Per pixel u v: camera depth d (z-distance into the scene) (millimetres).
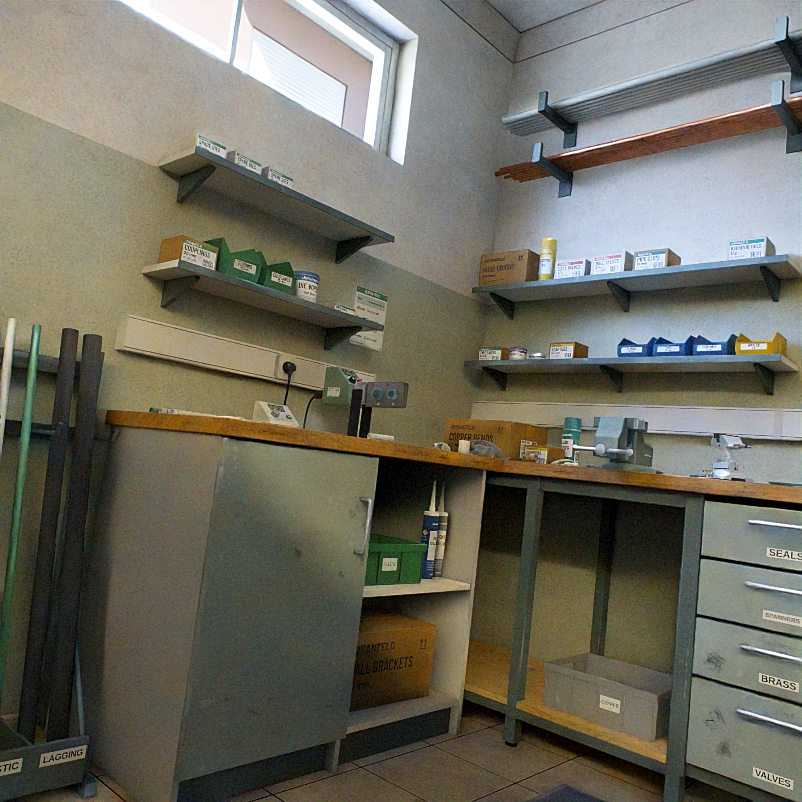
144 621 1735
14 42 1826
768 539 1840
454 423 2953
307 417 2544
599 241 2973
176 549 1690
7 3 1813
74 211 1942
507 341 3208
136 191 2069
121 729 1731
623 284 2752
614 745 2022
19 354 1772
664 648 2551
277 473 1727
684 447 2611
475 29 3199
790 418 2354
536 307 3132
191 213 2198
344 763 1974
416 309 2955
